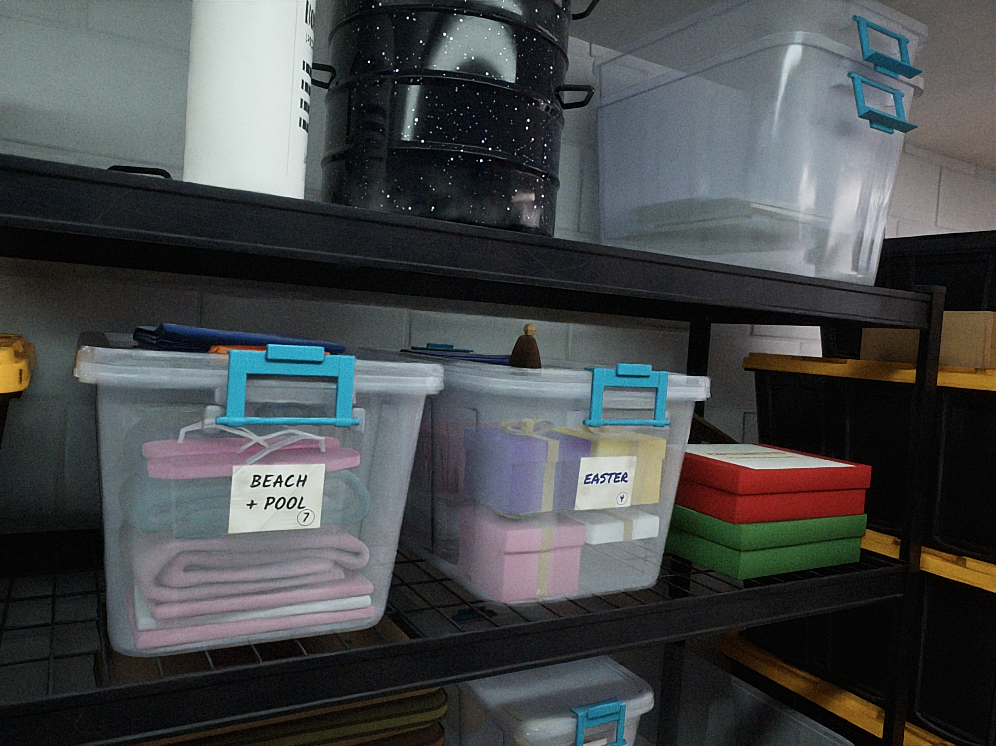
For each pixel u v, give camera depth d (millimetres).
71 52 1228
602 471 1054
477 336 1637
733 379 2036
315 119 1431
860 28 1217
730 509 1228
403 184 901
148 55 1284
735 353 2033
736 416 2052
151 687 751
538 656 989
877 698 1560
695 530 1294
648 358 1881
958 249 1544
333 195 960
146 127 1290
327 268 1397
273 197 778
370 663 871
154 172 1083
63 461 1265
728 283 1114
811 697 1635
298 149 841
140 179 716
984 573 1347
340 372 817
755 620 1194
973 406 1404
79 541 1243
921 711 1487
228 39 790
